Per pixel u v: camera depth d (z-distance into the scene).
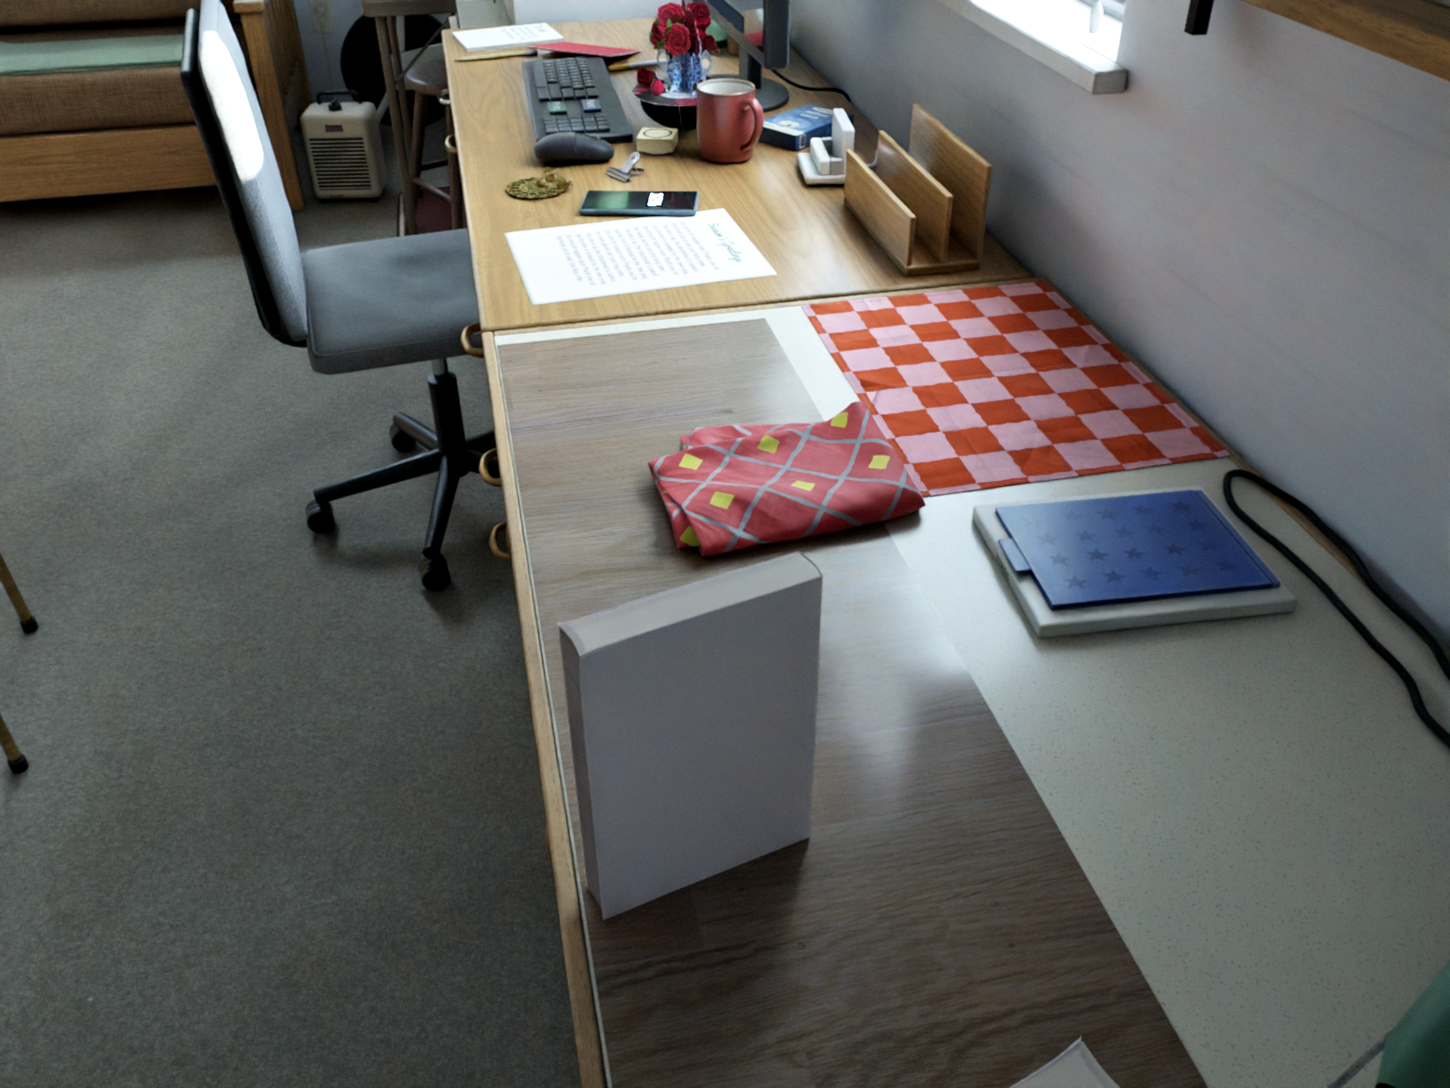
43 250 3.432
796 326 1.262
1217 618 0.867
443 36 2.315
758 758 0.652
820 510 0.952
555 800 0.735
